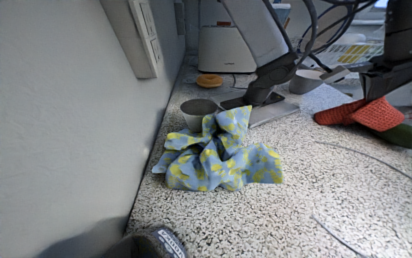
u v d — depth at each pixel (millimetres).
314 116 339
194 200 190
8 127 65
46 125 81
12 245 66
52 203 85
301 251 151
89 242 113
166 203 187
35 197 76
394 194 200
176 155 237
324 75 259
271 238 159
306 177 219
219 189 203
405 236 162
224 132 206
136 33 147
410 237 161
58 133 88
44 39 80
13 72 67
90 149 114
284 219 174
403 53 189
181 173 162
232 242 156
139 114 208
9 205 65
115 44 148
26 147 72
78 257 103
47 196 82
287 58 231
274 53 237
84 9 108
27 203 72
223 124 170
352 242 157
